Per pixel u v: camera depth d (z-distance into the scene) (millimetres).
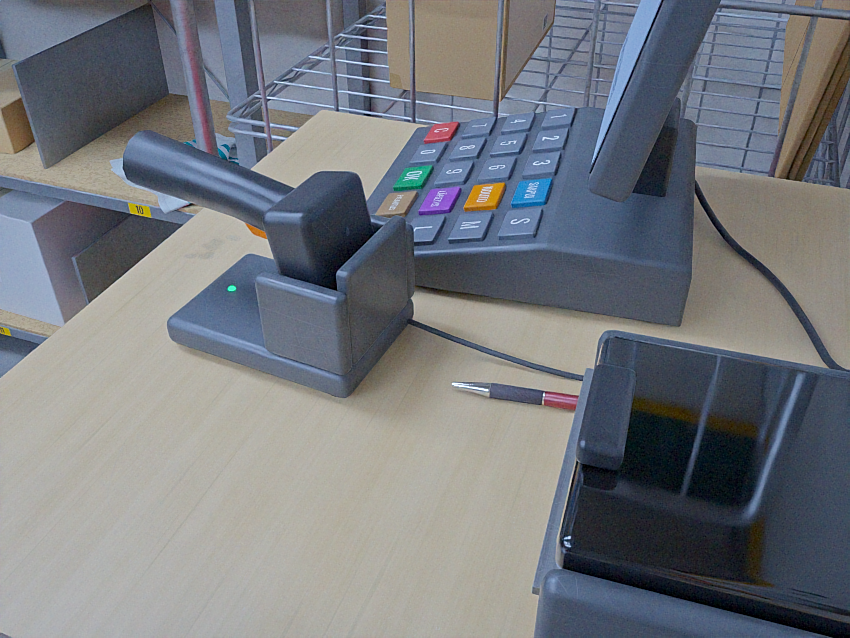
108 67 1644
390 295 480
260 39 1694
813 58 839
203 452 439
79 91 1583
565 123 654
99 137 1660
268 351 474
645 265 498
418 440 446
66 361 501
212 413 464
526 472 427
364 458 435
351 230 458
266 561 383
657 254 502
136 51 1711
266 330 460
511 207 561
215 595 369
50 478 425
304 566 381
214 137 978
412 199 603
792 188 675
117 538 394
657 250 505
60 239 1729
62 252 1742
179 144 479
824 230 621
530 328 525
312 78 1702
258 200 454
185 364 498
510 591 370
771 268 580
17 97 1584
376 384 483
